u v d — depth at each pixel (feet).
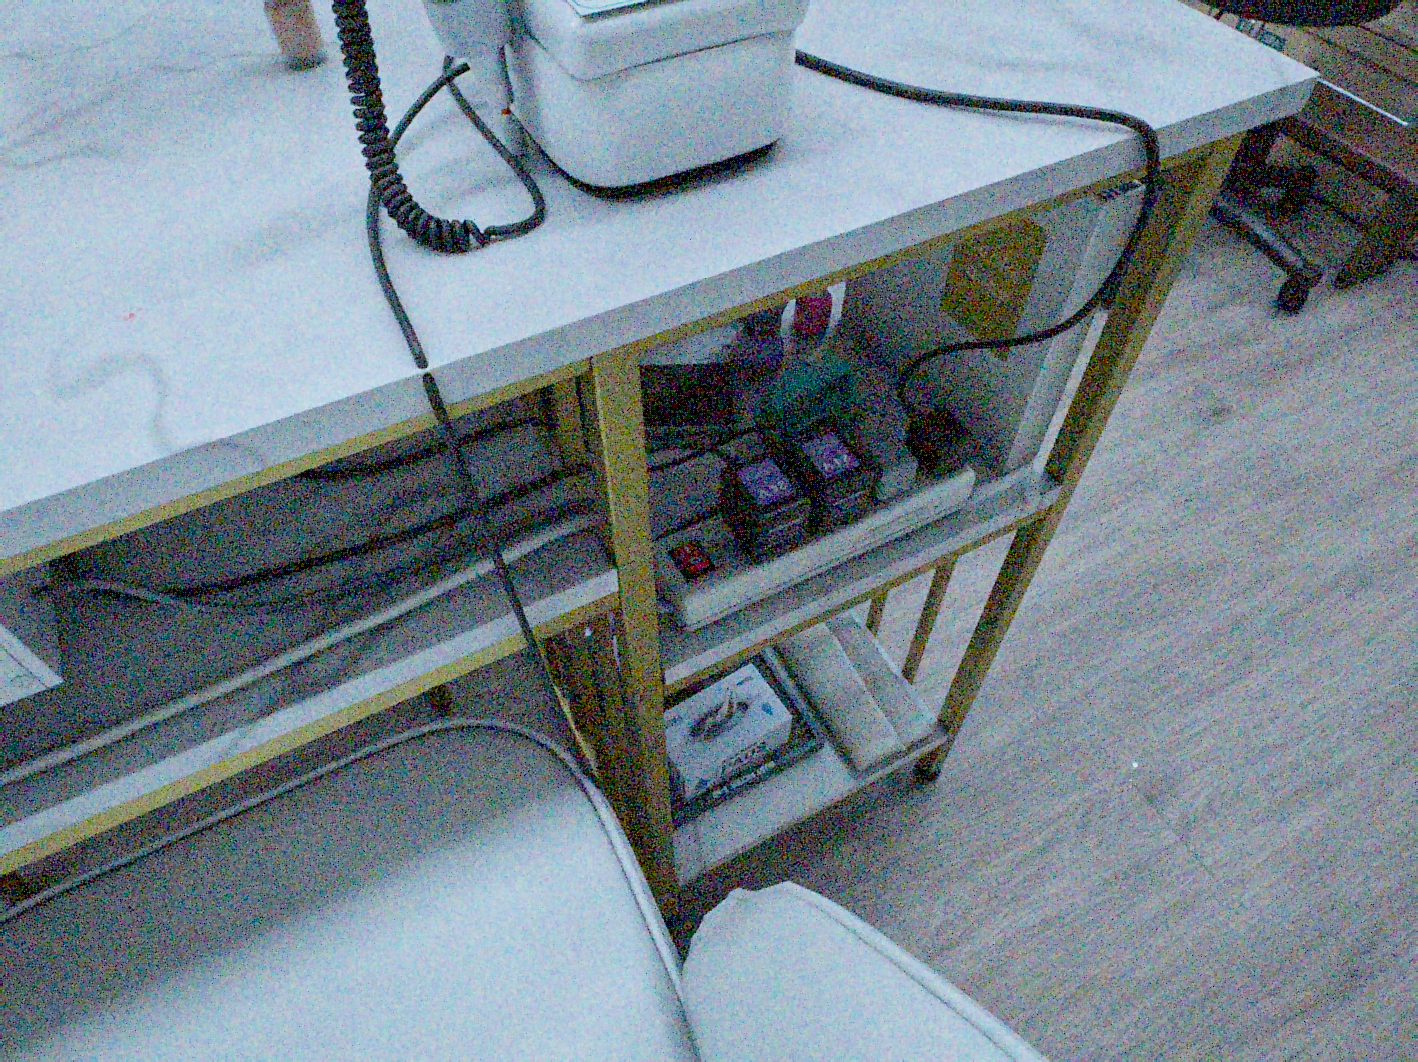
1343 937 3.139
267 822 1.750
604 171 1.164
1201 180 1.553
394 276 1.113
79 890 1.683
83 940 1.608
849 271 1.293
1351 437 4.581
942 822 3.380
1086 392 1.972
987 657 2.787
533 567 1.515
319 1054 1.469
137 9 1.558
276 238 1.160
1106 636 3.870
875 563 2.009
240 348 1.032
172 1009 1.521
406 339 1.019
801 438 1.866
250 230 1.170
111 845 3.320
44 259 1.132
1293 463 4.473
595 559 1.525
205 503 1.047
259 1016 1.509
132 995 1.539
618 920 1.645
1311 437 4.581
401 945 1.589
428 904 1.631
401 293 1.093
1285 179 5.459
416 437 1.695
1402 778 3.489
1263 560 4.115
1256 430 4.609
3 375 1.004
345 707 1.438
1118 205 1.640
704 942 1.471
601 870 1.700
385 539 1.532
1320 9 4.082
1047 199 1.393
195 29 1.513
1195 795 3.445
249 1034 1.490
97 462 0.927
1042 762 3.524
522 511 1.588
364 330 1.052
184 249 1.145
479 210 1.198
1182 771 3.503
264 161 1.269
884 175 1.252
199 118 1.339
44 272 1.116
